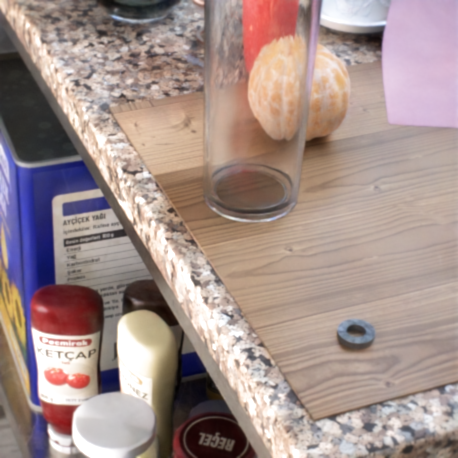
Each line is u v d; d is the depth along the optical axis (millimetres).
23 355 1481
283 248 754
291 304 713
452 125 873
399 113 883
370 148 847
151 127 855
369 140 854
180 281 745
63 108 920
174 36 963
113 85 899
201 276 733
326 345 687
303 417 645
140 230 800
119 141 843
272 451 657
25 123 1364
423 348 689
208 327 714
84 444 1211
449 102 898
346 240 764
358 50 958
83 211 1346
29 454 1436
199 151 834
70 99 896
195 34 967
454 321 708
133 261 1408
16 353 1535
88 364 1365
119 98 887
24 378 1505
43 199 1320
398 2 970
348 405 651
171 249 754
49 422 1419
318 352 682
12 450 1767
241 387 682
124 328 1301
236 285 725
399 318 708
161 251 768
